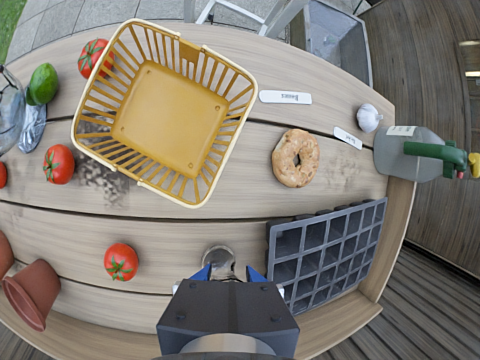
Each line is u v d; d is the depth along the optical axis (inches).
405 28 21.37
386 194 14.48
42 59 4.81
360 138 12.05
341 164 11.87
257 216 10.77
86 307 8.72
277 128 10.04
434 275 17.47
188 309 3.29
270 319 3.07
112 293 9.19
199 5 33.43
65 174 6.18
